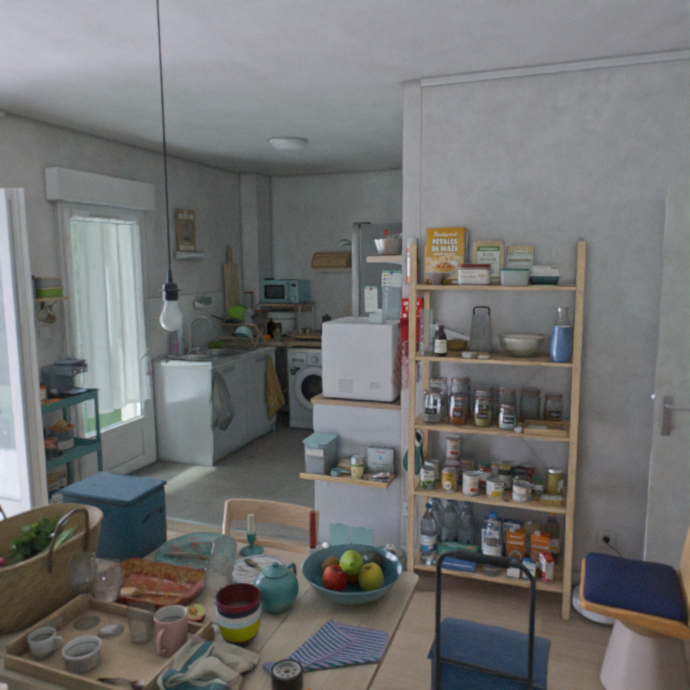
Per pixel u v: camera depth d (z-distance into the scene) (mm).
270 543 2272
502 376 3241
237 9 2282
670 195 2704
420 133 3223
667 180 2861
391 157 5575
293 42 2630
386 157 5573
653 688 2319
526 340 2901
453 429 3002
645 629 2387
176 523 4049
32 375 3248
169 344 5461
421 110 3207
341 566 1788
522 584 2984
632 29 2509
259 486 4704
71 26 2434
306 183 6607
